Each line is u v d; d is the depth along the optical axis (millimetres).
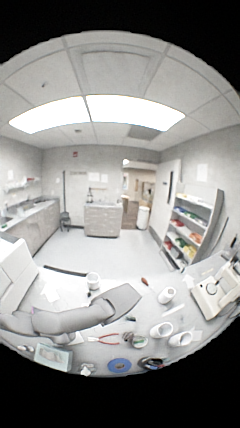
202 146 856
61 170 2481
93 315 121
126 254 1892
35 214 1611
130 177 6812
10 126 715
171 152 1767
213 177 773
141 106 715
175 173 1569
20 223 1190
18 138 1199
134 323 214
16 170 1493
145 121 1027
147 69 190
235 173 387
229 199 523
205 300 147
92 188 2586
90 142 2140
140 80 329
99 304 152
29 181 1930
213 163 728
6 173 1226
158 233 2174
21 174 1675
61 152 2348
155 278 491
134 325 202
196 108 378
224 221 585
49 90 398
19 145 1380
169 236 1565
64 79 312
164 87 325
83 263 1598
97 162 2420
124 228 3045
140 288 434
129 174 6760
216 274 273
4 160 1098
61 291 386
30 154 1835
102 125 1297
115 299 161
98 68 237
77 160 2410
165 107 606
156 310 263
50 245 1959
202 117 446
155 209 2492
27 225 1363
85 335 150
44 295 324
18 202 1559
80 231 2741
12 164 1338
